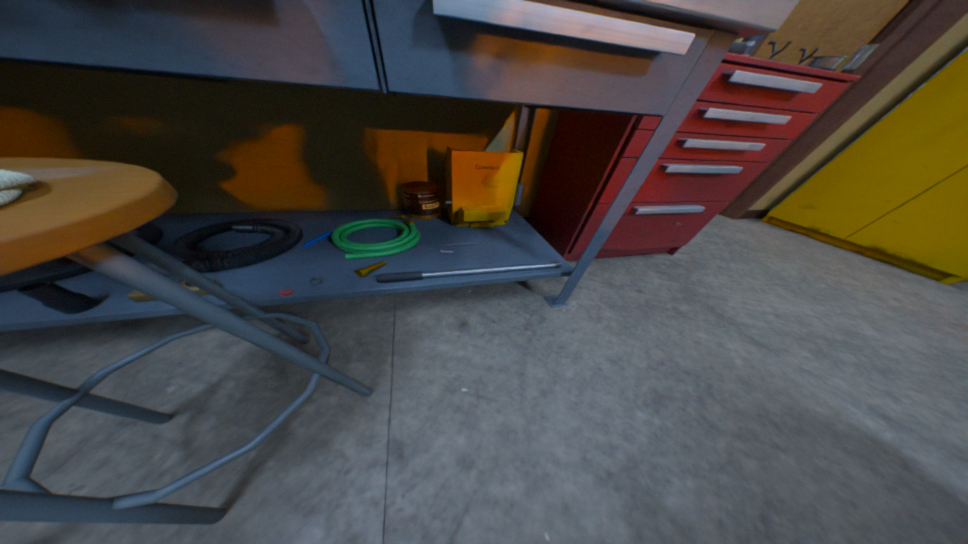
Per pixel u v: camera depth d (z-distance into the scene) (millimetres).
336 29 252
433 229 968
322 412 538
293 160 906
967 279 1227
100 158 784
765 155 842
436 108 876
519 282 991
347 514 410
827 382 693
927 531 442
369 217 1023
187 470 443
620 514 433
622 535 412
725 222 1777
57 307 490
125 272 199
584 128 835
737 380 678
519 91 331
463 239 914
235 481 435
